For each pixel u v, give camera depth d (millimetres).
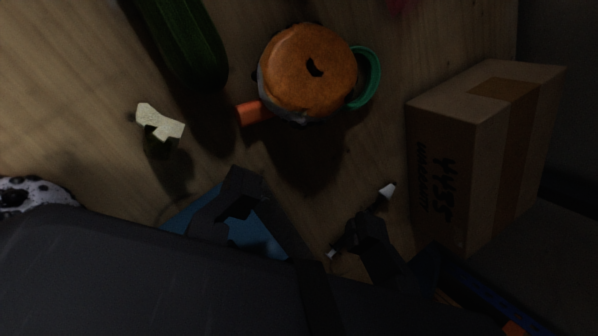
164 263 87
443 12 331
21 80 183
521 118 321
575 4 357
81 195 224
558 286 652
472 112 301
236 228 217
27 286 69
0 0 167
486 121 290
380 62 314
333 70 236
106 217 88
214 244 100
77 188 221
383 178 389
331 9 265
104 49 198
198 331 81
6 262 70
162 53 191
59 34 184
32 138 197
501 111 296
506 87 324
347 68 239
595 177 454
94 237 82
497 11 374
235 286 93
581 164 460
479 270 879
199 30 183
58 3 179
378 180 385
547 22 390
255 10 234
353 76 241
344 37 282
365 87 312
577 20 364
